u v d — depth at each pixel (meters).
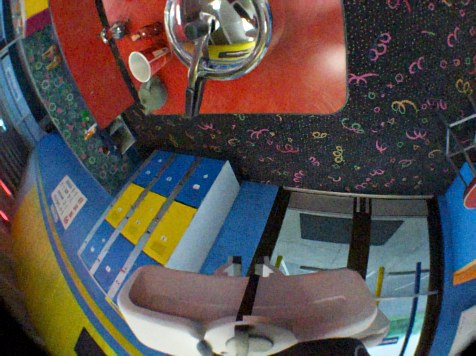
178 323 0.065
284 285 0.120
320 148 1.486
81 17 0.573
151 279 0.110
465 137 0.833
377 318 0.070
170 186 1.709
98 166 2.216
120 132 2.561
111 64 0.821
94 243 1.229
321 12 0.313
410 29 0.700
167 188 1.694
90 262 1.047
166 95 0.599
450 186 1.119
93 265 1.026
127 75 1.777
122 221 1.438
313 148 1.512
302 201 1.819
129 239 1.265
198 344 0.062
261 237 1.576
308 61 0.392
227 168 1.826
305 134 1.454
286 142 1.578
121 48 0.557
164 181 1.783
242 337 0.067
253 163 1.914
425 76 0.807
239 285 0.120
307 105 0.463
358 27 0.841
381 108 1.076
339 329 0.065
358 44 0.902
